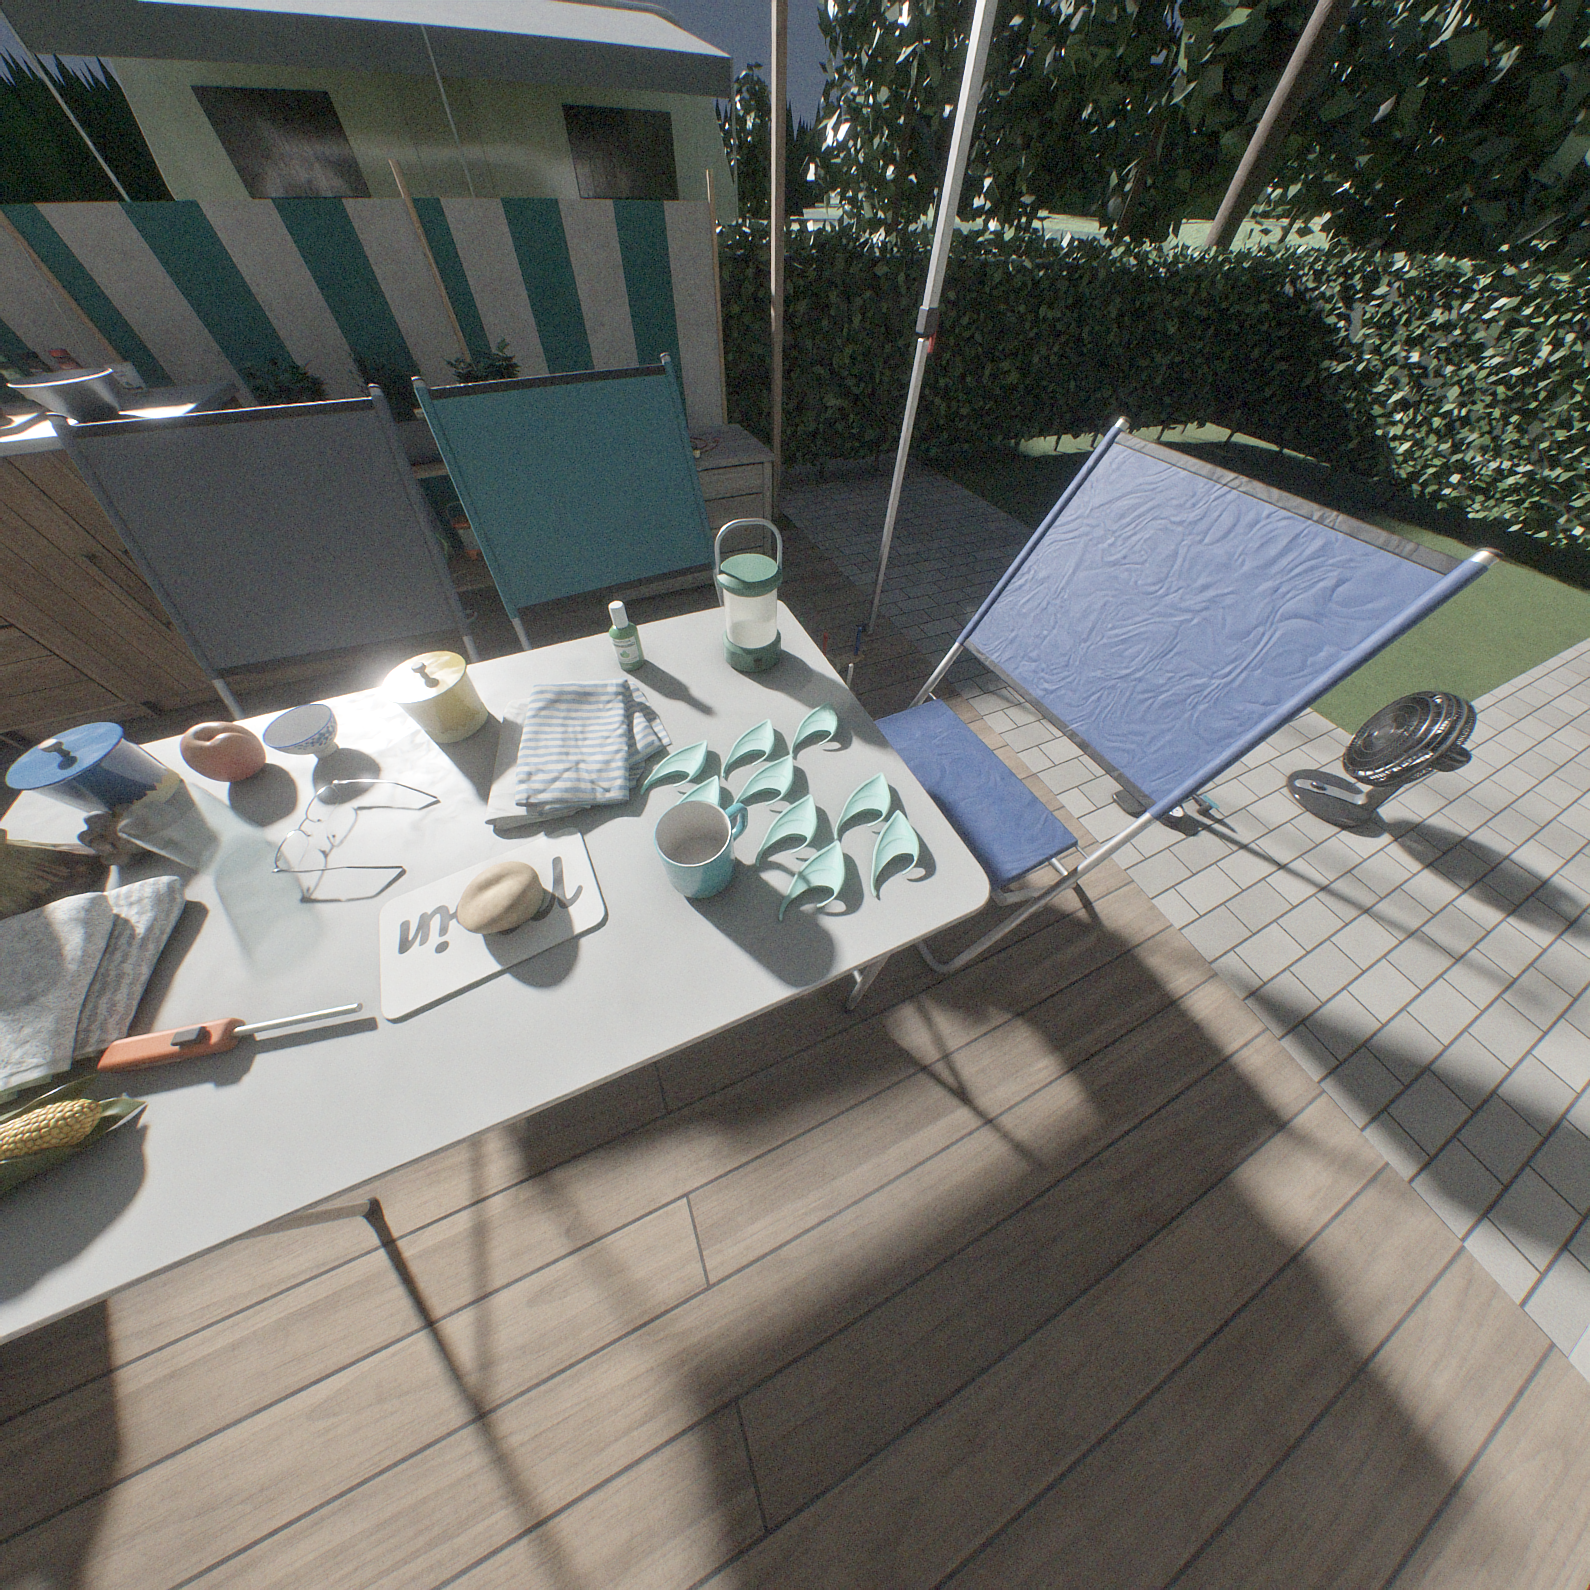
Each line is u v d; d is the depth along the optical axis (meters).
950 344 2.662
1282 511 0.646
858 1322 0.775
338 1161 0.370
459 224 1.523
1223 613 0.703
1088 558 0.855
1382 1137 0.940
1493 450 2.650
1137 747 0.801
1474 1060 1.032
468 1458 0.673
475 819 0.582
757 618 0.693
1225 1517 0.647
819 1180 0.897
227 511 0.862
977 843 0.877
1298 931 1.226
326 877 0.528
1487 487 2.733
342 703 0.710
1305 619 0.632
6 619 1.290
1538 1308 0.780
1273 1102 0.981
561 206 1.584
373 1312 0.765
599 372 1.006
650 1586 0.608
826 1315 0.780
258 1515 0.631
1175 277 2.823
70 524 1.208
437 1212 0.850
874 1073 1.015
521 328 1.778
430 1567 0.612
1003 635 0.992
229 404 1.408
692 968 0.477
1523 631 2.244
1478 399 2.642
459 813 0.587
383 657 1.882
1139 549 0.790
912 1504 0.656
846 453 2.887
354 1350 0.736
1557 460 2.489
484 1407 0.705
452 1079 0.409
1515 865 1.368
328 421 0.854
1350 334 3.042
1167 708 0.765
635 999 0.457
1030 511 2.930
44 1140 0.337
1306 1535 0.636
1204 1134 0.946
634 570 1.182
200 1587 0.593
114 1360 0.716
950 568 2.418
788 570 2.359
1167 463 0.753
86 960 0.418
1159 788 0.776
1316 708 1.810
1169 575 0.757
